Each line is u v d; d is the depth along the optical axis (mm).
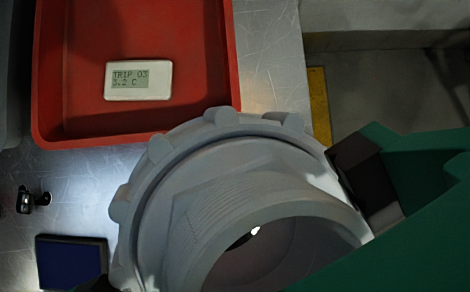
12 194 440
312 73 1377
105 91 428
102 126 441
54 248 420
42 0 399
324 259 92
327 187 97
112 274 88
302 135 98
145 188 89
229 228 61
